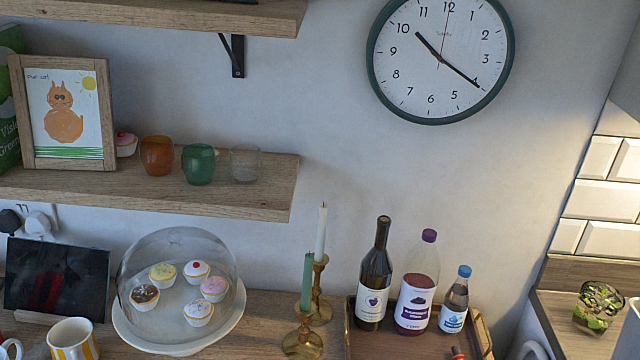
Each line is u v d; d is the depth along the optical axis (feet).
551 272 3.783
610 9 2.846
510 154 3.354
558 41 2.954
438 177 3.477
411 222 3.687
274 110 3.283
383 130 3.314
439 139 3.326
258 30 2.302
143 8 2.279
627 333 3.045
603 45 2.951
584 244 3.678
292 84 3.183
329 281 4.031
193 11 2.277
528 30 2.930
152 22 2.310
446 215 3.638
